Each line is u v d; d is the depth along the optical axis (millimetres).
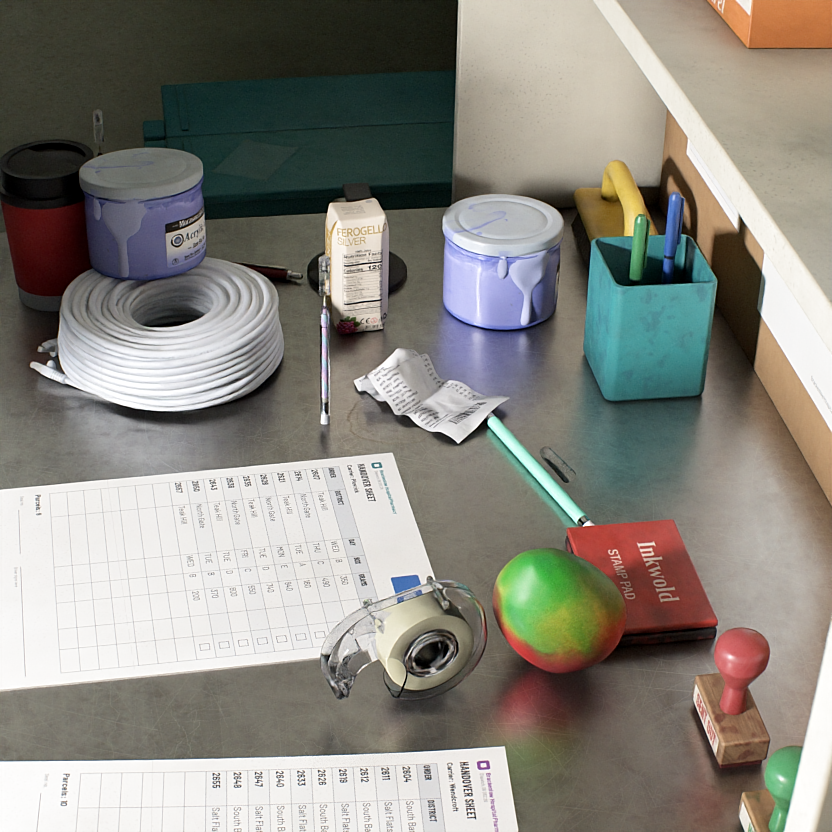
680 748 1023
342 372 1363
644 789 994
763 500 1233
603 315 1318
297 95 2012
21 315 1427
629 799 987
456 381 1348
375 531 1192
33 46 2139
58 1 2112
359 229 1359
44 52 2145
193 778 992
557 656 1043
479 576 1156
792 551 1184
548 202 1600
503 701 1056
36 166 1385
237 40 2177
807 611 1131
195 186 1350
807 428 1267
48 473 1242
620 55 1530
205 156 1870
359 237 1361
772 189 788
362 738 1026
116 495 1219
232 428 1295
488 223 1408
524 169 1578
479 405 1316
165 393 1287
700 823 972
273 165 1853
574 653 1042
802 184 794
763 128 846
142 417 1305
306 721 1037
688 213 1524
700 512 1220
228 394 1309
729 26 961
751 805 953
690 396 1342
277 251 1525
